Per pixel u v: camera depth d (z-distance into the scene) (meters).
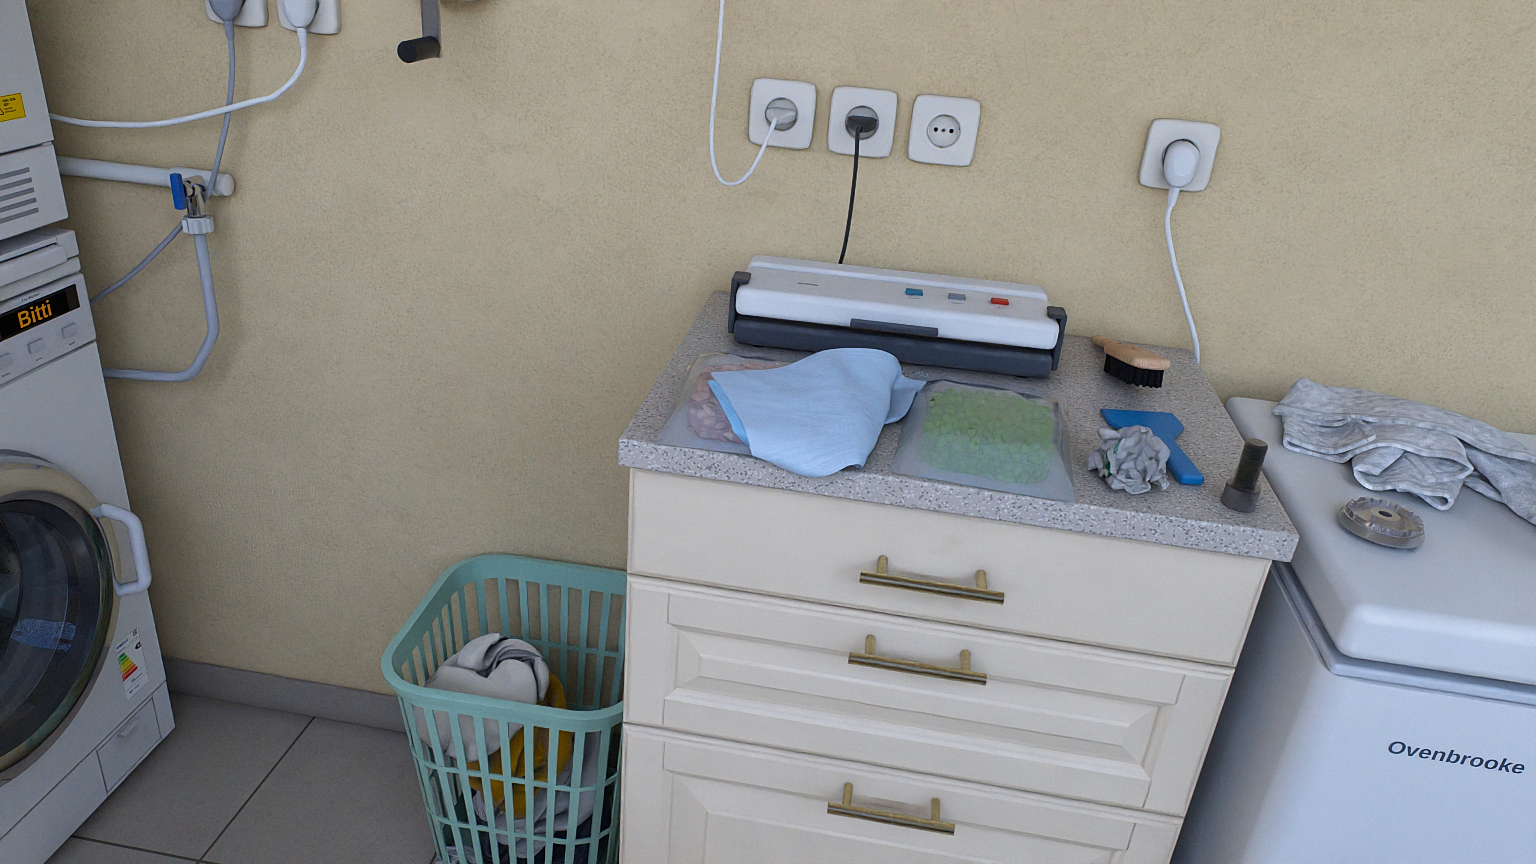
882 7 1.260
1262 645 1.096
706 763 1.199
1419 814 0.987
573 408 1.553
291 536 1.736
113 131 1.483
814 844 1.226
